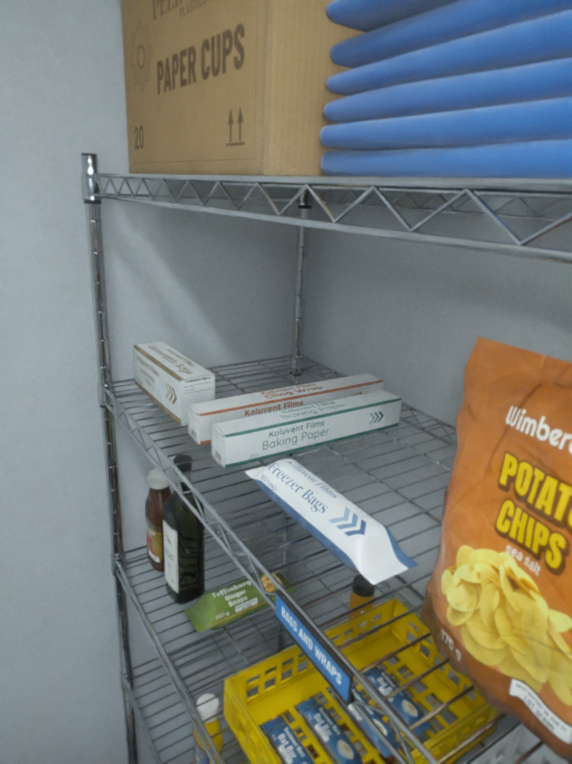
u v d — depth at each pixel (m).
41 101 0.857
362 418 0.812
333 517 0.535
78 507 1.106
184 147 0.638
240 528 1.363
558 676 0.336
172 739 1.465
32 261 0.920
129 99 0.769
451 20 0.337
